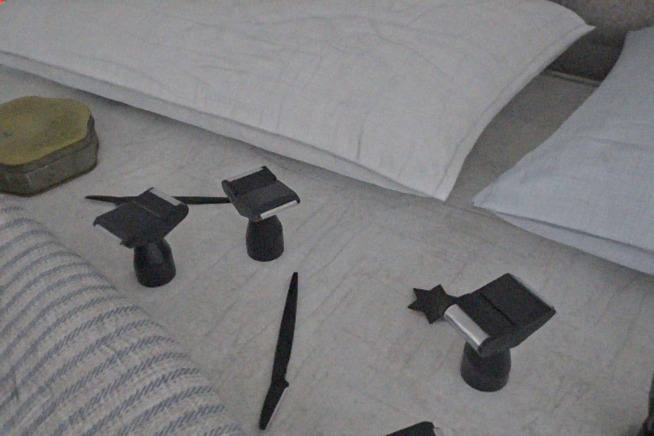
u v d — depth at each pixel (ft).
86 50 2.342
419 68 1.876
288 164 2.231
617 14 2.718
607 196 1.471
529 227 1.575
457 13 2.161
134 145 2.359
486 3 2.293
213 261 1.824
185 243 1.892
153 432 1.093
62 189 2.136
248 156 2.279
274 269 1.791
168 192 2.108
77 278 1.452
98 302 1.386
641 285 1.707
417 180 1.678
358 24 2.033
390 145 1.727
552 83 2.695
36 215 2.022
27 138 2.151
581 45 2.948
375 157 1.757
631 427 1.361
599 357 1.514
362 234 1.908
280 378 1.472
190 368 1.264
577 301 1.664
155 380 1.200
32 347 1.277
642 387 1.443
